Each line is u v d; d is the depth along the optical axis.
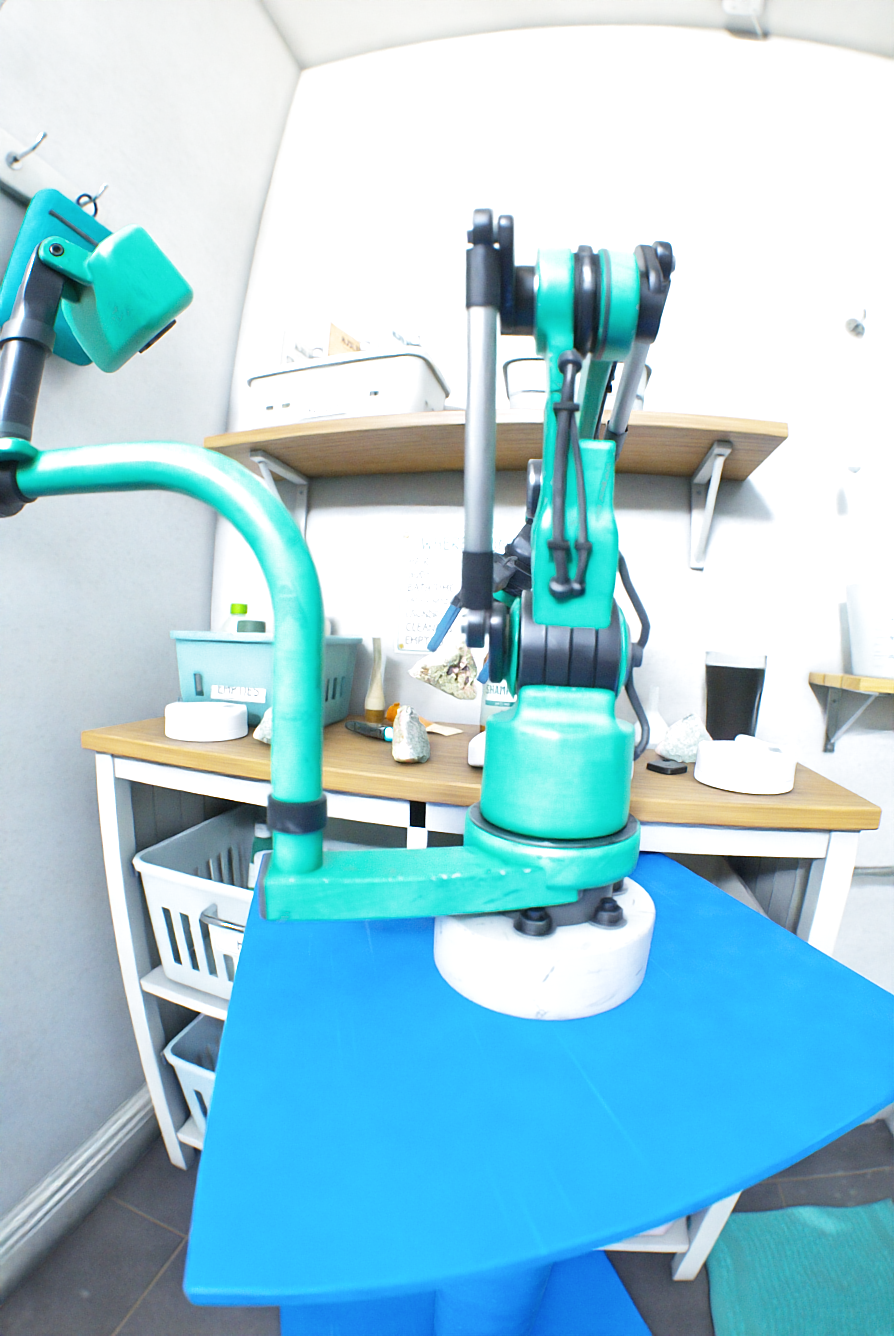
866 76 0.602
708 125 0.713
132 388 0.706
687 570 0.807
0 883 0.539
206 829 0.812
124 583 0.758
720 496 0.787
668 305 0.776
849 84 0.618
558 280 0.222
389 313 0.879
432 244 0.852
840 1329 0.355
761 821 0.458
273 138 0.872
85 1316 0.363
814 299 0.716
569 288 0.223
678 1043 0.243
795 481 0.758
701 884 0.447
